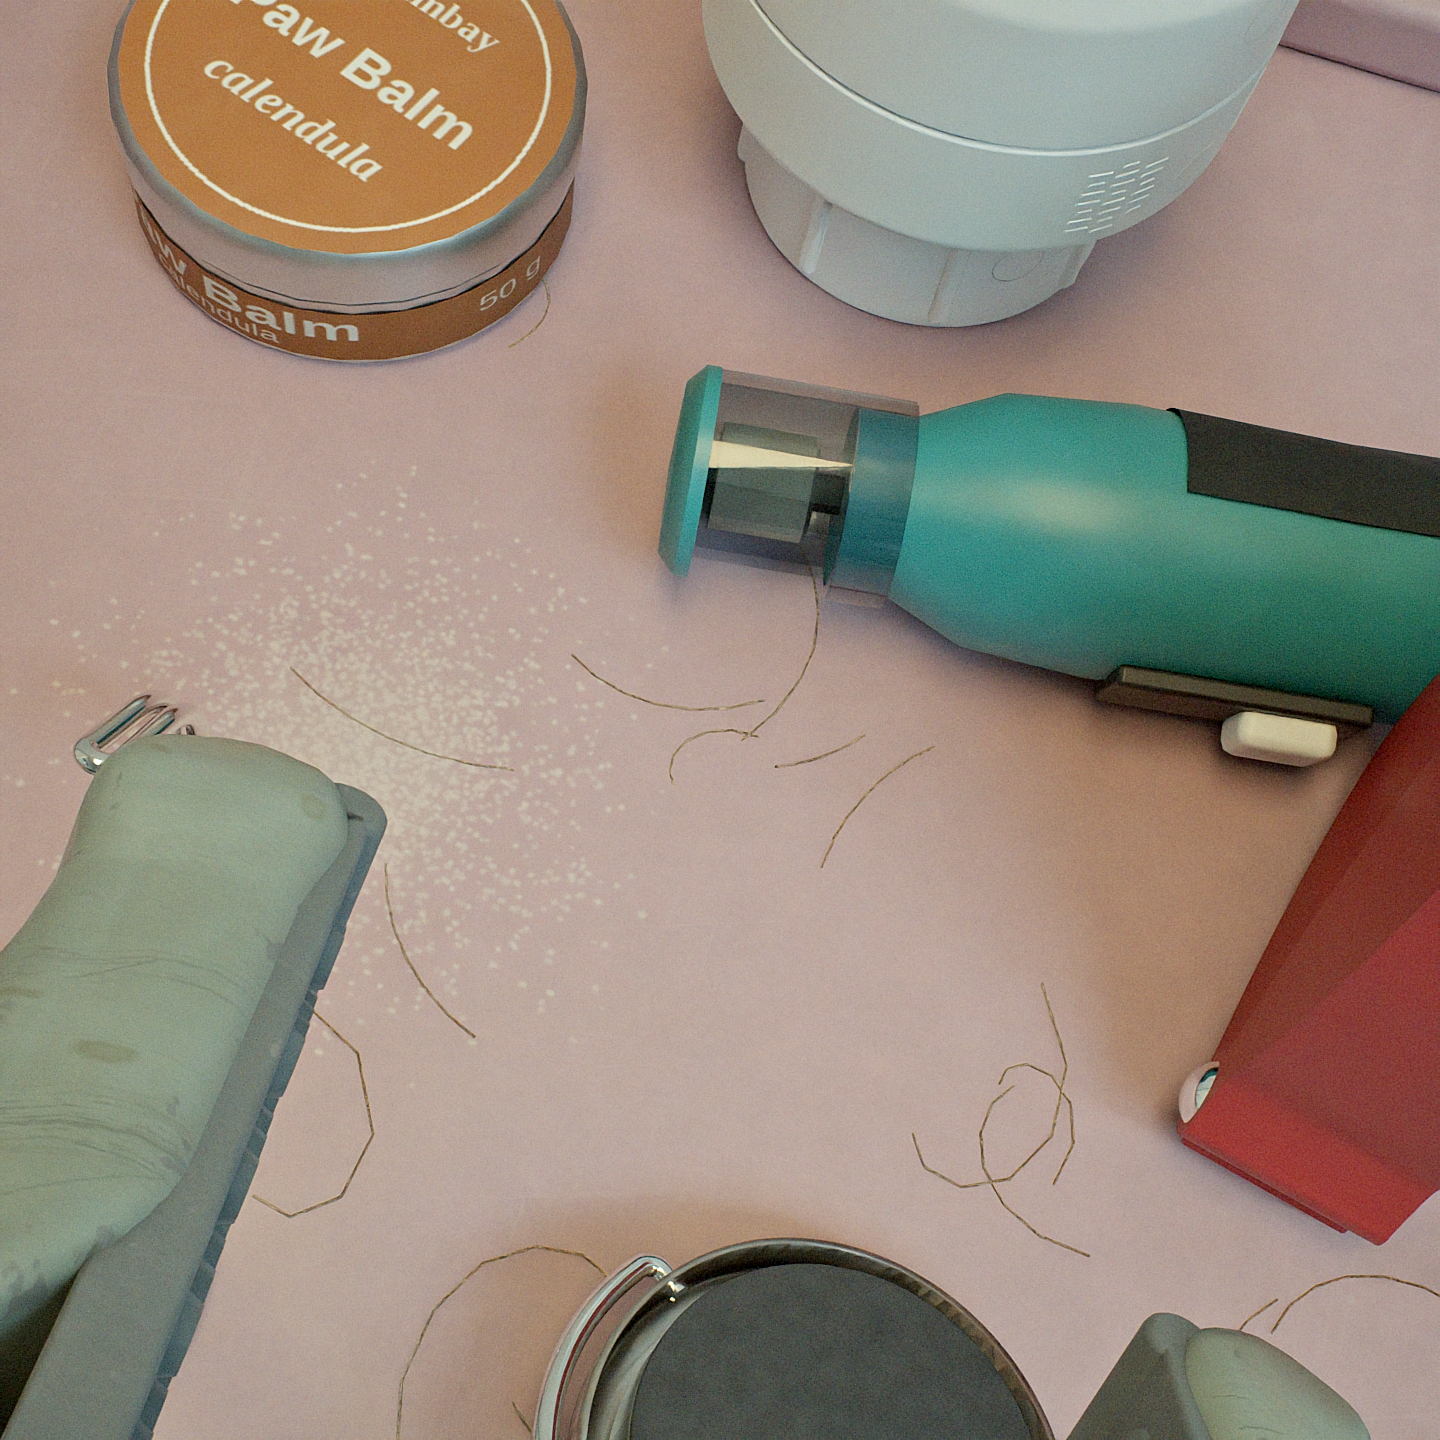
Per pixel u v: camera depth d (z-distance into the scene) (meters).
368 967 0.288
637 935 0.294
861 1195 0.283
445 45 0.314
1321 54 0.367
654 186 0.343
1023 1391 0.267
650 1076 0.286
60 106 0.336
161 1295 0.073
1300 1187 0.273
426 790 0.298
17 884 0.287
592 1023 0.288
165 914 0.090
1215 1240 0.287
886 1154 0.286
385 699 0.303
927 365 0.336
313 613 0.307
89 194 0.330
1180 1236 0.286
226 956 0.089
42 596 0.303
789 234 0.334
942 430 0.294
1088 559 0.286
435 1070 0.283
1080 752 0.312
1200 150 0.297
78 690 0.298
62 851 0.289
